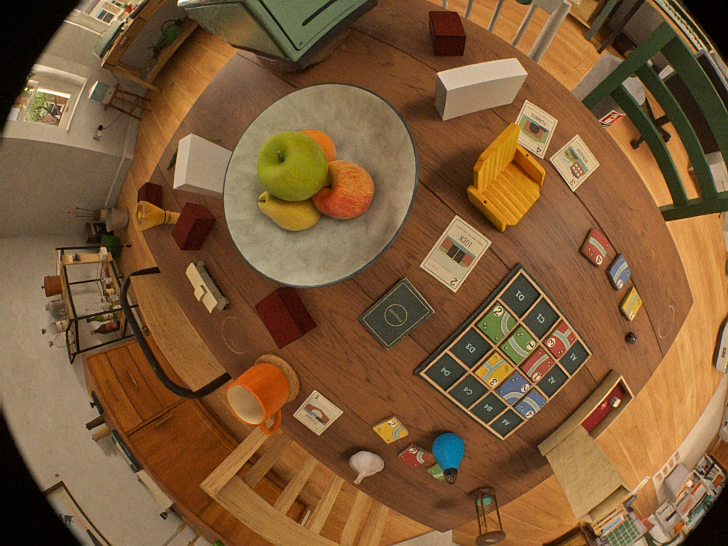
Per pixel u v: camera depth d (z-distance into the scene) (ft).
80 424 1.538
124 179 4.692
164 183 1.370
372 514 1.398
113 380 2.411
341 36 1.009
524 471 1.113
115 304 3.825
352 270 0.902
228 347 1.353
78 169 2.760
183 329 1.601
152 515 1.558
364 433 1.249
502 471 1.137
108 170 3.915
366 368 1.208
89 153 2.883
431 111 1.048
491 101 0.932
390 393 1.200
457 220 1.073
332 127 1.023
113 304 3.857
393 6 0.995
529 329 1.031
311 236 1.127
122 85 3.291
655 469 2.644
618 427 3.054
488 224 1.058
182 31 3.210
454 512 1.218
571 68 2.698
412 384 1.177
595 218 0.953
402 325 1.130
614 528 2.078
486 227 1.060
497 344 1.060
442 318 1.127
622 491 0.462
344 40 1.053
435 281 1.119
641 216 0.881
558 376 1.030
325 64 1.105
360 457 1.155
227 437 3.746
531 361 1.020
